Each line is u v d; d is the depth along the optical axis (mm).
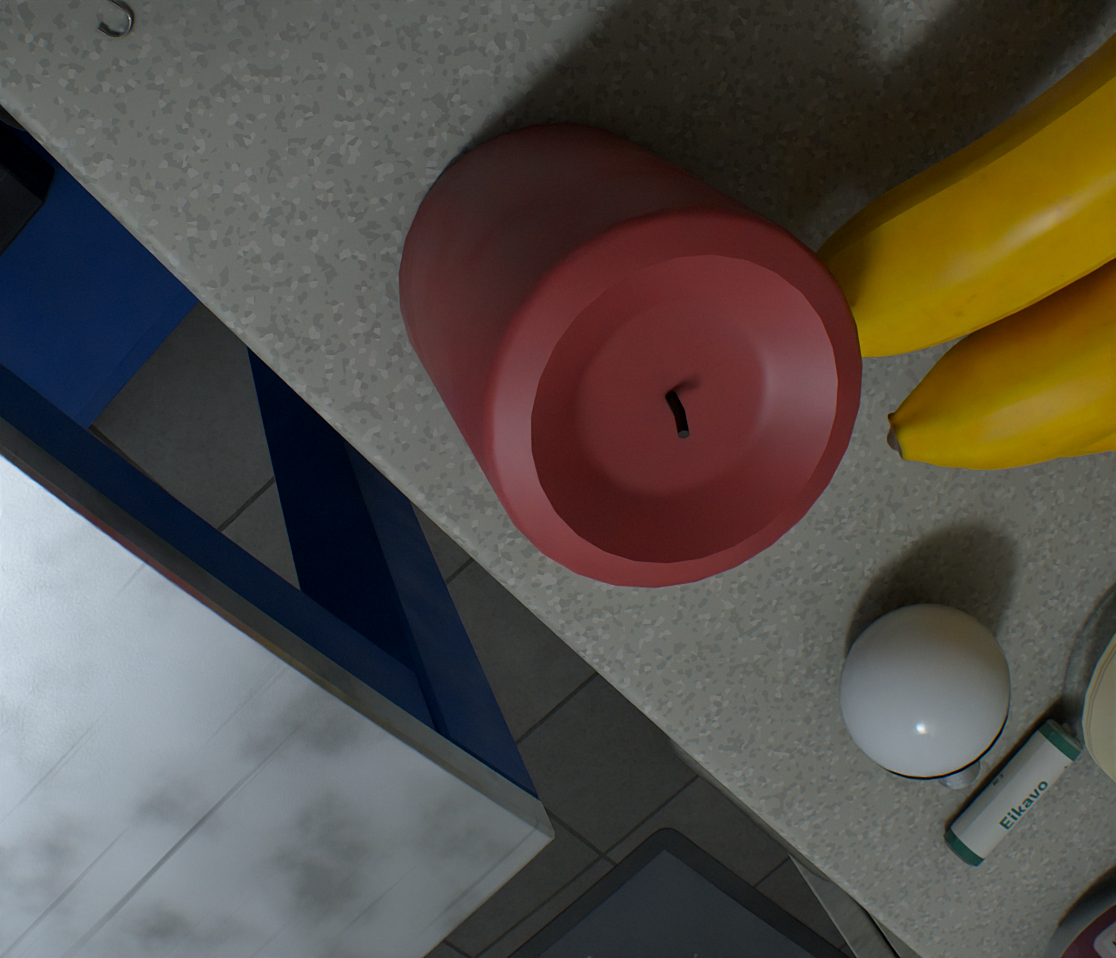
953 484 348
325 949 333
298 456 546
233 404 1249
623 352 229
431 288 266
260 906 325
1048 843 401
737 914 1568
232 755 310
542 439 224
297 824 319
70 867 310
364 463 522
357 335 301
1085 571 368
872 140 314
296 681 308
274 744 311
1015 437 267
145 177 281
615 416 233
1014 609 366
